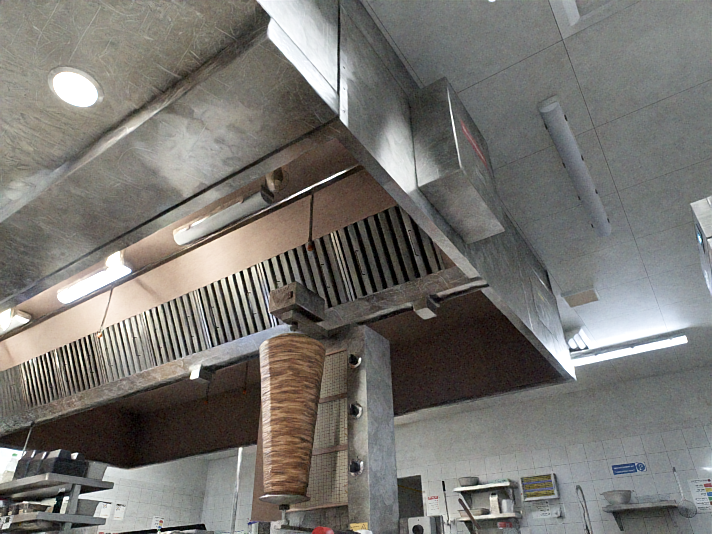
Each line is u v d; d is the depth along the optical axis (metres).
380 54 1.943
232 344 2.868
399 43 2.183
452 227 2.038
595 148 2.728
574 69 2.308
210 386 5.043
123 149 1.540
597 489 5.567
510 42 2.188
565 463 5.856
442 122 1.904
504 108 2.490
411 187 1.775
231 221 2.644
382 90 1.841
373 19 2.089
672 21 2.118
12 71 1.406
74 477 3.139
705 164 2.846
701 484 5.087
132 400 5.369
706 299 4.204
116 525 7.374
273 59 1.288
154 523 7.859
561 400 6.182
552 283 3.940
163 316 3.147
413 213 1.807
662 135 2.657
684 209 3.186
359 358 1.999
